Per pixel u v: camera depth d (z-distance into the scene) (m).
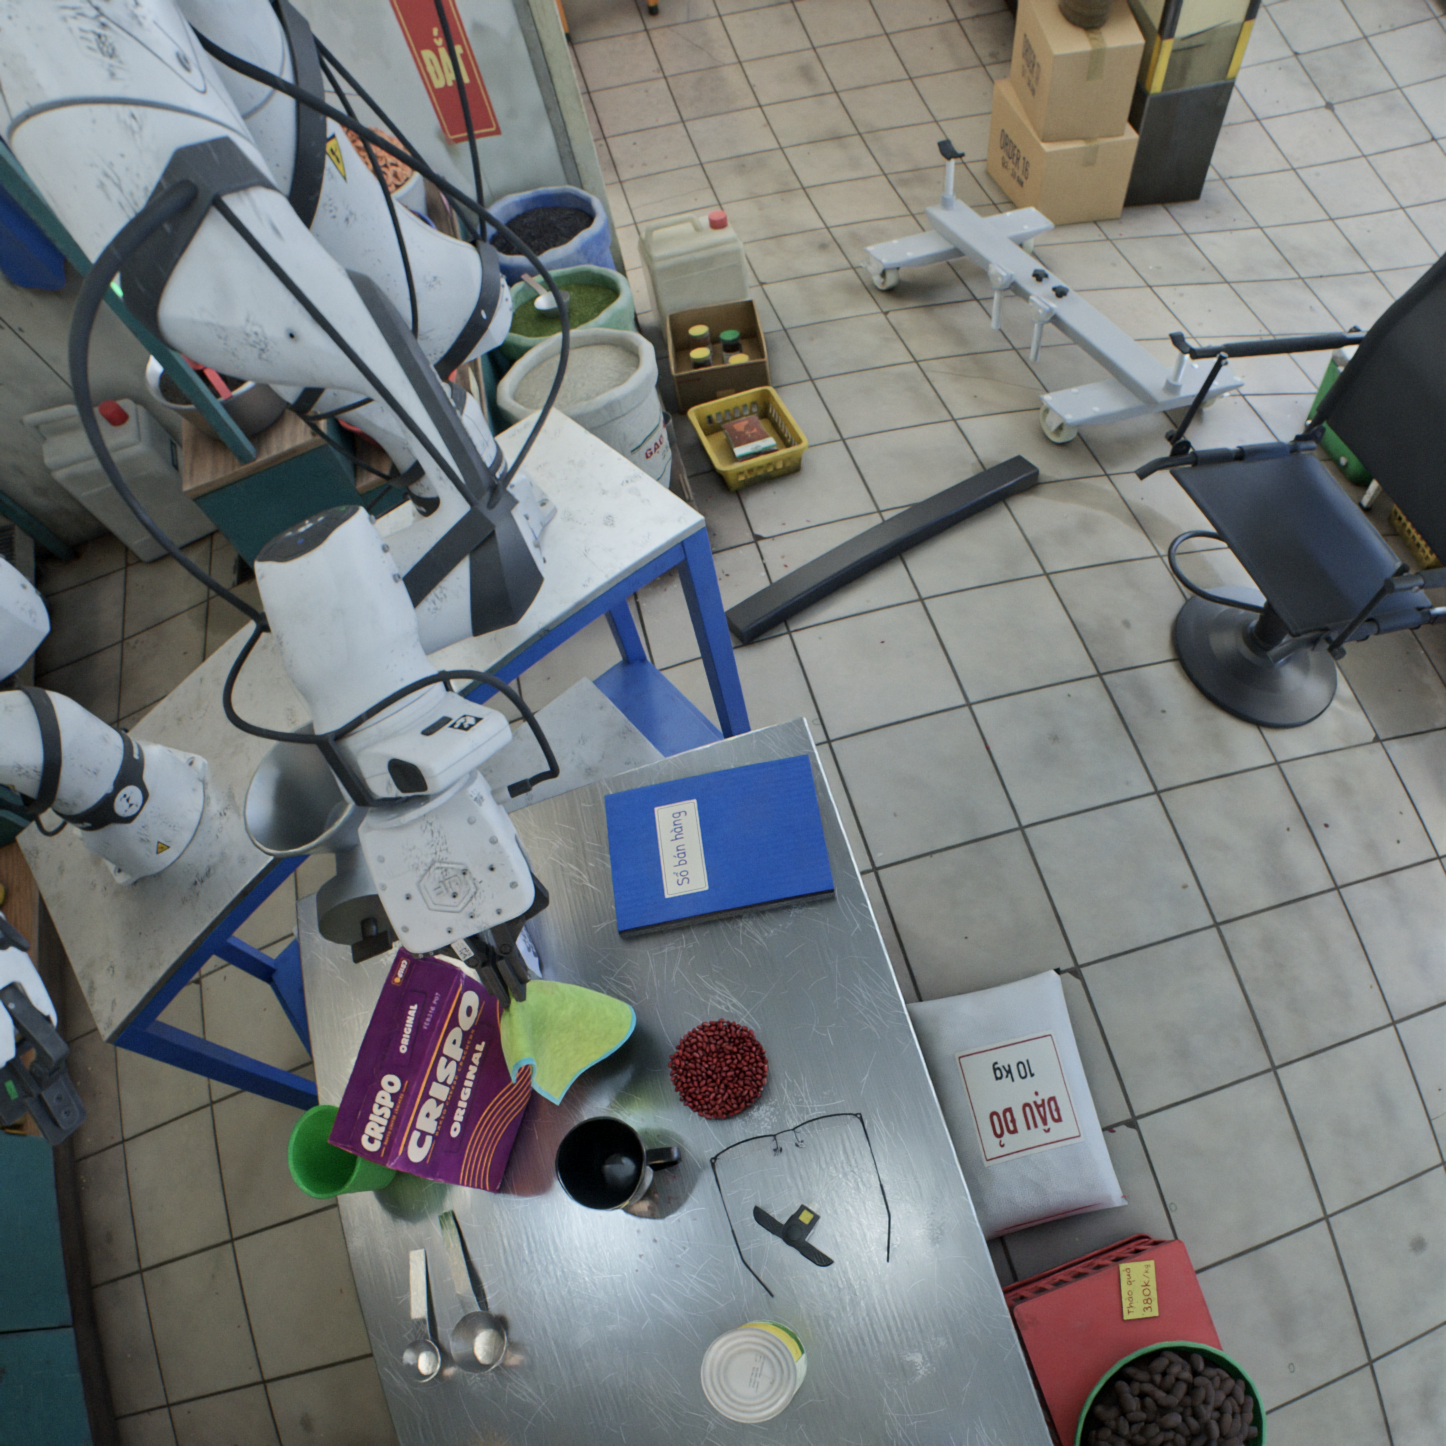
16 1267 1.371
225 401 1.130
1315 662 1.882
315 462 1.266
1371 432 1.389
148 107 0.333
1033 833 1.803
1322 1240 1.640
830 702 1.862
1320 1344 1.600
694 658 1.887
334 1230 1.628
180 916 0.877
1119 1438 1.222
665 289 1.934
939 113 2.471
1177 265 2.279
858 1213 0.838
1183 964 1.750
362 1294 0.815
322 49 0.489
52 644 1.952
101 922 0.877
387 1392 0.795
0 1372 1.278
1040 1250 1.637
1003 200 2.348
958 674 1.880
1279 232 2.343
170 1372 1.552
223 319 0.372
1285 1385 1.584
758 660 1.885
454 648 0.945
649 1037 0.870
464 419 0.766
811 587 1.867
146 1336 1.566
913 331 2.157
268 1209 1.633
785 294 2.204
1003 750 1.841
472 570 0.511
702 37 2.565
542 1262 0.825
